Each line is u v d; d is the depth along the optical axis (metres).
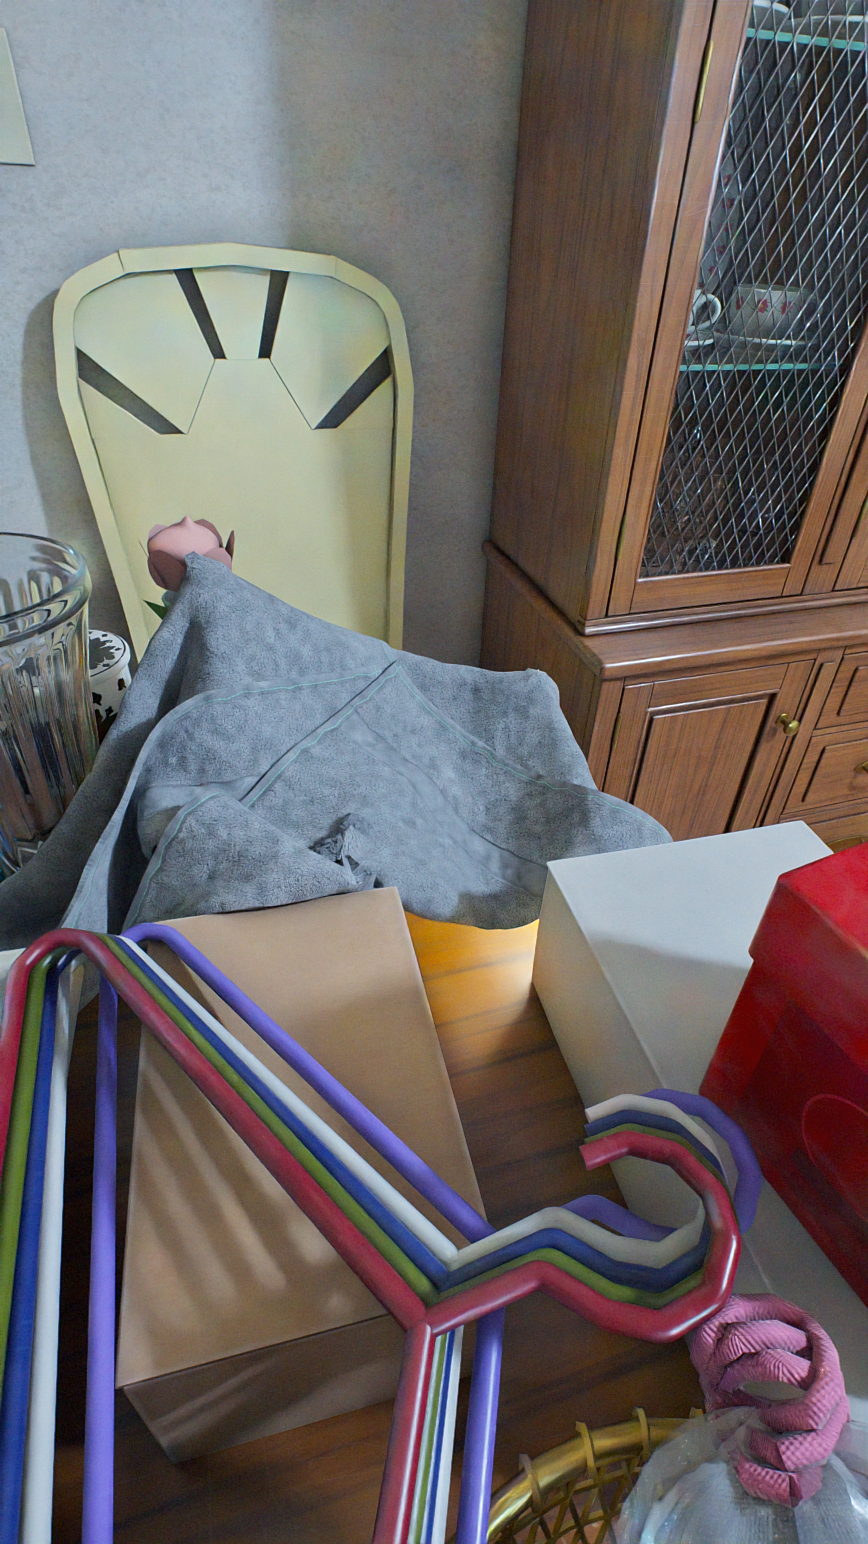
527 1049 0.459
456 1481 0.304
